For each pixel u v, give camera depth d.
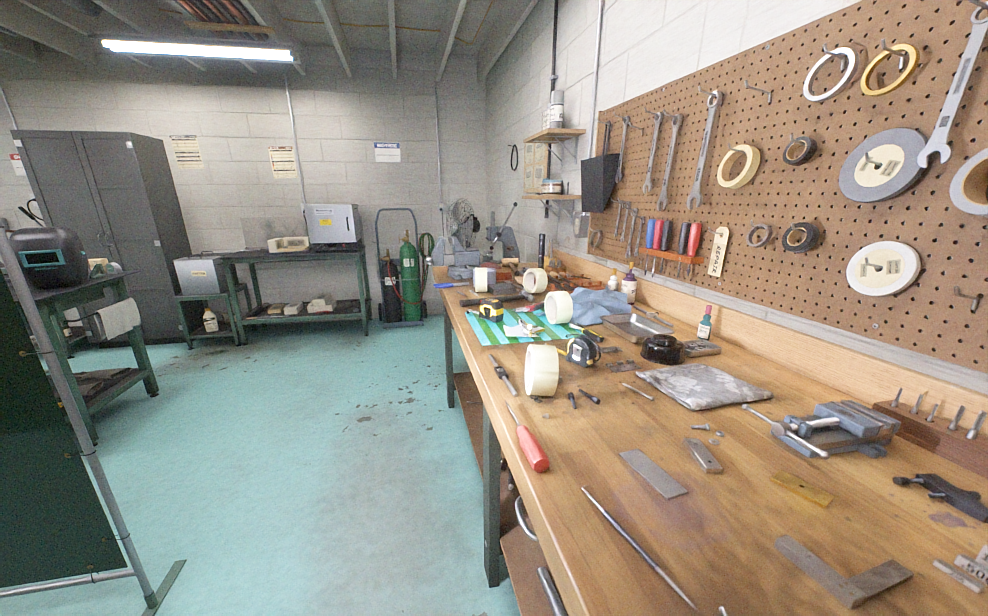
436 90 3.647
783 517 0.489
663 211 1.286
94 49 3.094
